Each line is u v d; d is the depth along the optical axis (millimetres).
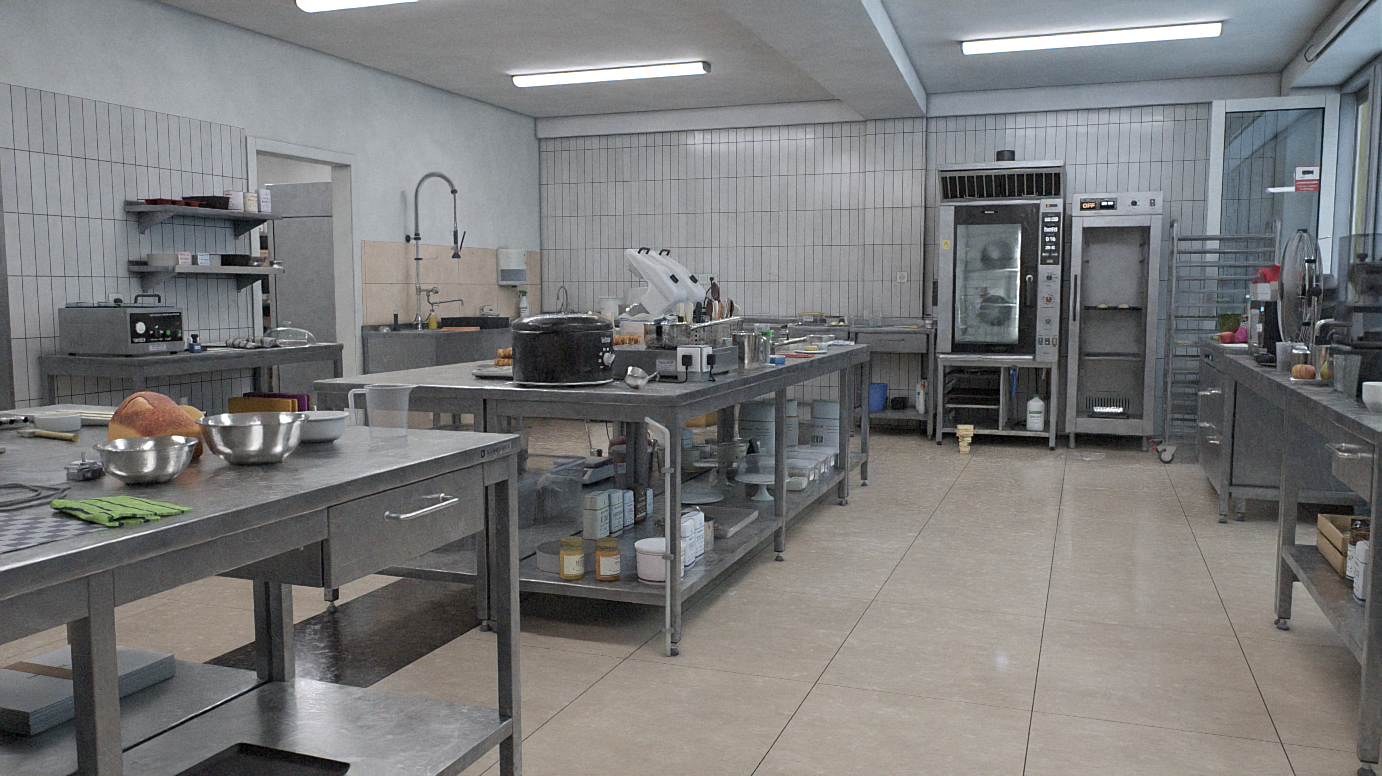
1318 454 5257
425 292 8337
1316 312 4456
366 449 2201
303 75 6978
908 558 4681
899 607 3963
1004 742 2786
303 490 1760
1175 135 8129
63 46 5352
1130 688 3161
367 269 7659
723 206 9411
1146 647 3522
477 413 3611
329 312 7849
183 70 6060
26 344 5217
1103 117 8291
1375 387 2832
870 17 5503
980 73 7835
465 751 2271
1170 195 8179
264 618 2673
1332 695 3107
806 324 8942
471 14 6144
